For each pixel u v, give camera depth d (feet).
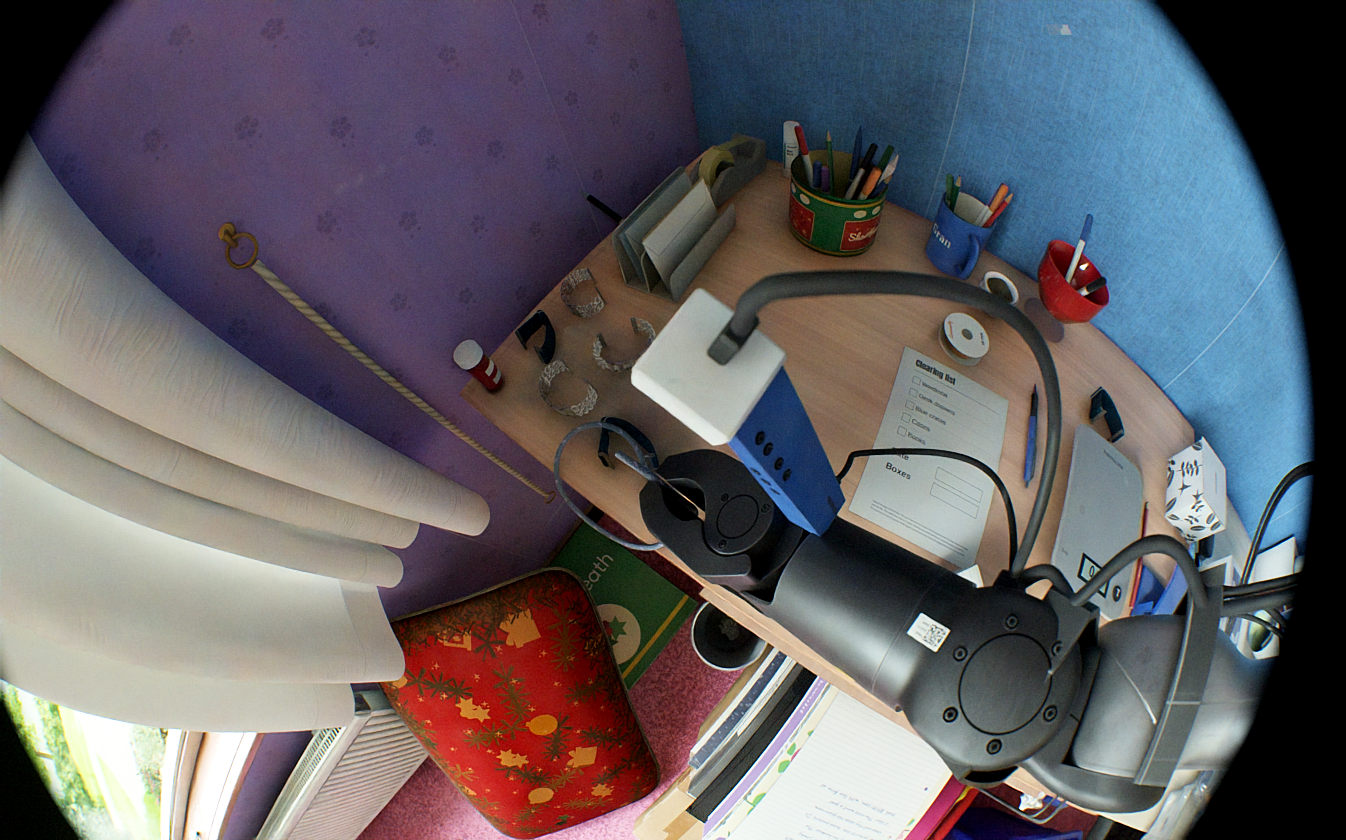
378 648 1.351
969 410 1.168
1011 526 0.433
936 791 0.980
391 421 1.583
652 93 1.640
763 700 1.735
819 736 1.239
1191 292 0.483
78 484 0.333
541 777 2.152
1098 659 0.213
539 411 1.534
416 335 1.482
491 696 2.047
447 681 1.981
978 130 0.999
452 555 2.401
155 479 0.599
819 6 0.975
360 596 1.480
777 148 1.852
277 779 1.639
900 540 1.084
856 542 0.551
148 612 0.488
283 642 0.933
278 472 0.784
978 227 1.104
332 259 1.038
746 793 1.244
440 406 1.776
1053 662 0.237
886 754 1.129
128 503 0.496
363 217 1.046
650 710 3.137
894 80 1.091
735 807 1.214
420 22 0.728
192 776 1.167
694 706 3.075
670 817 2.426
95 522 0.408
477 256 1.513
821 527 0.581
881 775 1.093
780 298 0.261
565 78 1.267
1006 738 0.233
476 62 0.973
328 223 0.958
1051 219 1.016
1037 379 1.133
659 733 3.032
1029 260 1.267
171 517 0.636
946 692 0.319
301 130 0.704
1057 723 0.197
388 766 2.351
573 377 1.562
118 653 0.345
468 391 1.654
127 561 0.483
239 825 1.260
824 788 1.135
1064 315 0.998
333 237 0.999
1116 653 0.191
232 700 0.809
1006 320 0.249
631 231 1.477
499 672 2.077
